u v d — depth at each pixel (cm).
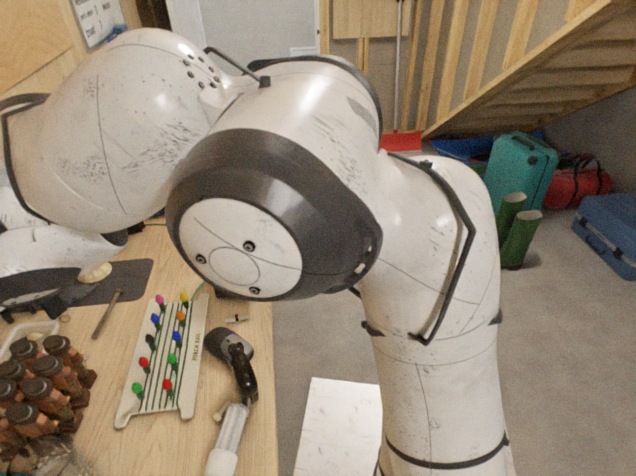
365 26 317.6
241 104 23.4
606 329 198.0
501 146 247.2
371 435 76.2
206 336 84.9
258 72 29.2
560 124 333.5
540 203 249.5
